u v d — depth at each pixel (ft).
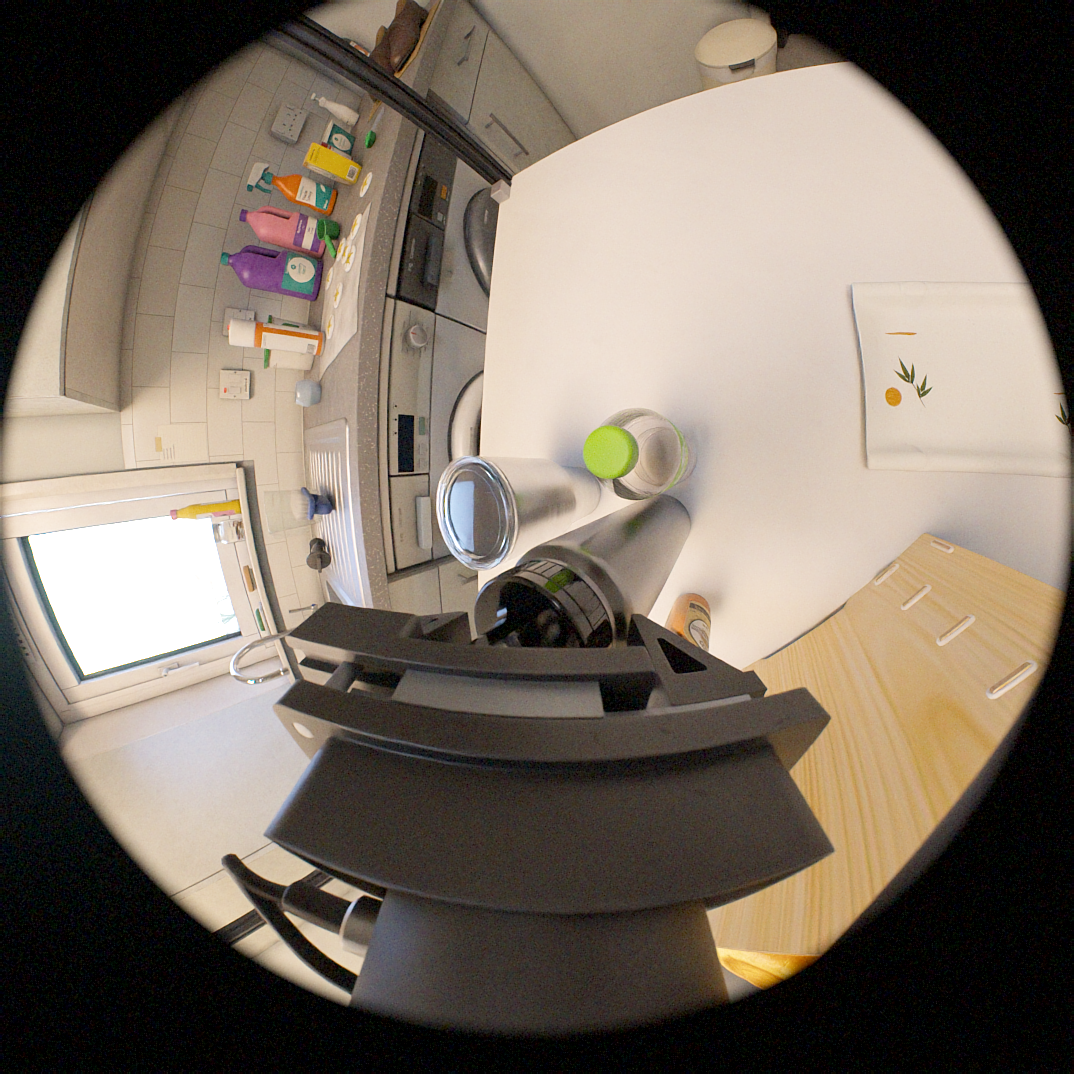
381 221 1.110
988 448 0.312
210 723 1.609
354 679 0.165
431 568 2.039
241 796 1.149
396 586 1.792
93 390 0.733
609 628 0.331
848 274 0.501
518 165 1.870
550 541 0.442
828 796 0.264
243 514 2.044
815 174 0.447
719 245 0.727
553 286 1.173
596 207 0.963
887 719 0.280
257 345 1.372
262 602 2.229
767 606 0.817
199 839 0.699
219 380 1.716
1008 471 0.265
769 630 0.813
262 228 1.361
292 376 2.267
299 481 2.523
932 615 0.325
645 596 0.412
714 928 0.182
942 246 0.281
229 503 1.964
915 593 0.397
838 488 0.648
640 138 0.753
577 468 1.142
